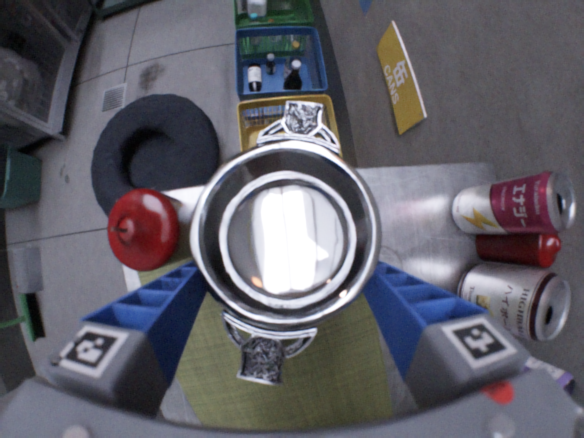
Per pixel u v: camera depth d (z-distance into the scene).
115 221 0.122
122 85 0.972
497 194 0.177
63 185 0.924
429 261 0.244
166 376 0.065
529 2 0.126
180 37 1.012
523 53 0.169
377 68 0.529
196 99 1.012
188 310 0.093
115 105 0.966
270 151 0.122
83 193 0.938
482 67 0.239
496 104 0.237
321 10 0.814
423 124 0.411
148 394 0.052
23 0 0.376
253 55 1.015
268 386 0.219
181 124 0.817
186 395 0.210
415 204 0.245
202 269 0.107
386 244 0.239
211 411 0.211
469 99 0.283
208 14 1.032
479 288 0.206
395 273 0.106
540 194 0.130
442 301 0.075
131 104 0.822
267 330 0.101
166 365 0.067
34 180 0.848
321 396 0.224
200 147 0.836
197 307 0.104
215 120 1.018
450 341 0.055
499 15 0.176
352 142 0.795
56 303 0.892
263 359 0.097
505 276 0.183
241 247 0.141
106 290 0.935
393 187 0.243
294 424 0.220
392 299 0.085
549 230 0.130
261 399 0.218
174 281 0.095
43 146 0.909
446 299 0.076
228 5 1.045
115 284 0.942
